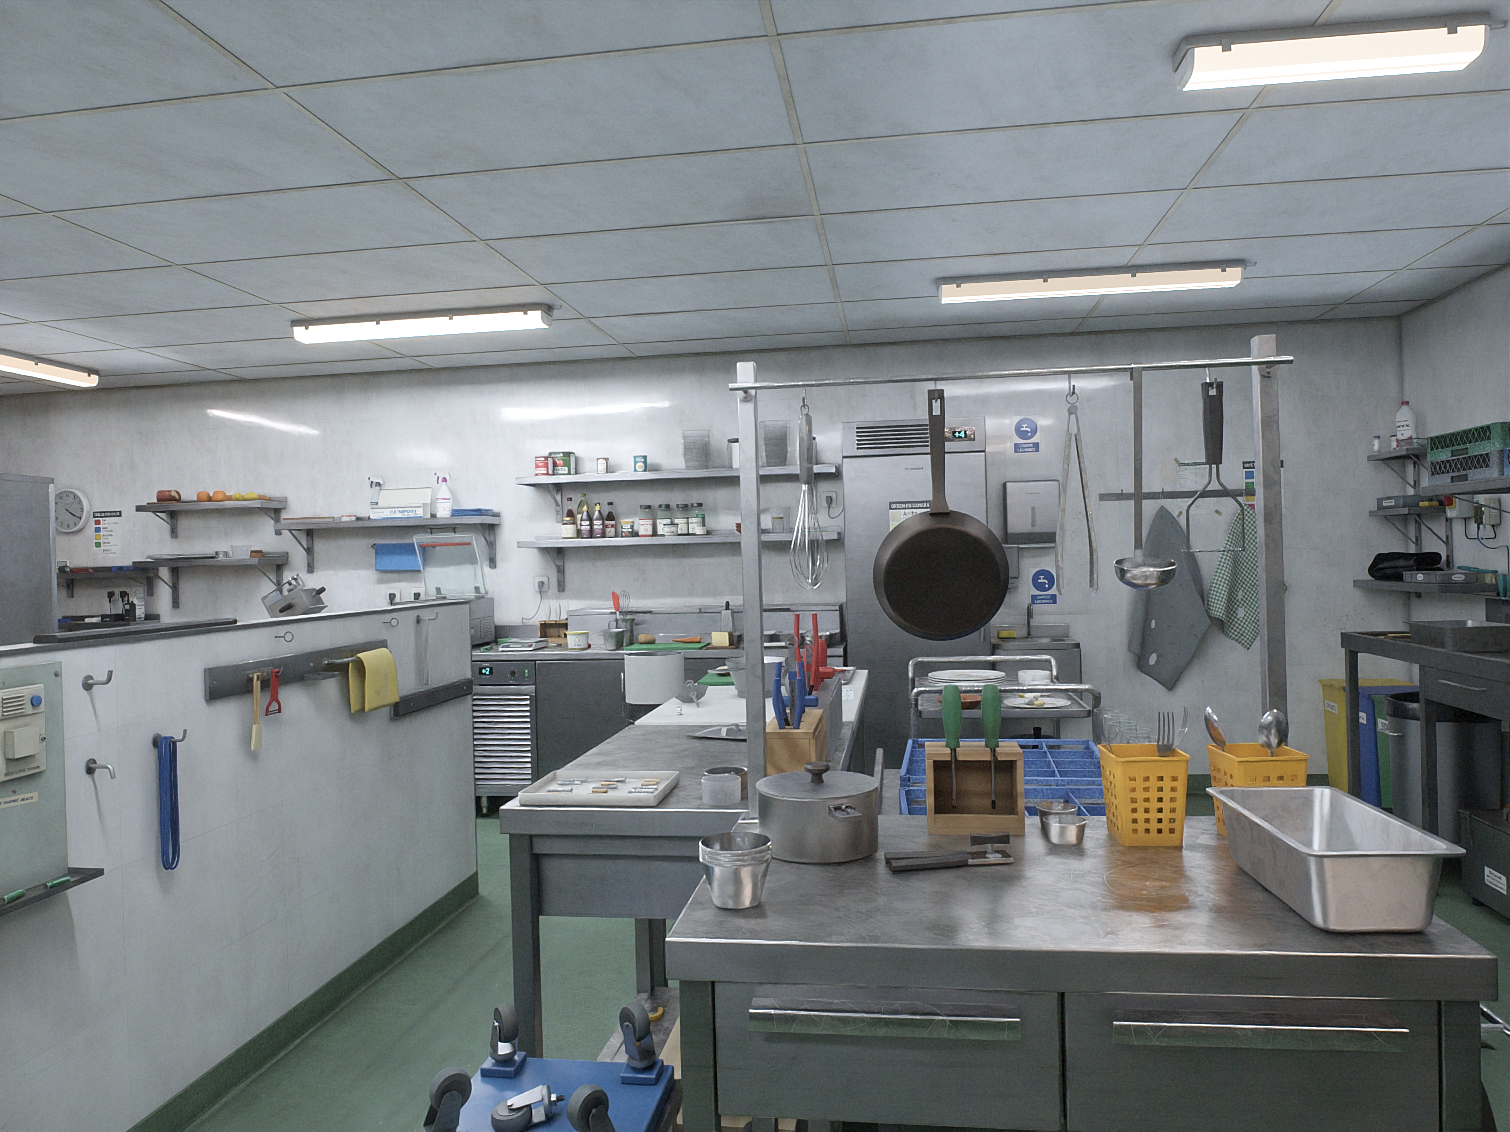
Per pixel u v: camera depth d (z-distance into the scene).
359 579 6.155
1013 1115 1.132
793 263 4.106
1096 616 5.541
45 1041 2.014
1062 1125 2.335
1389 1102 1.076
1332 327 5.367
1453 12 2.246
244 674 2.658
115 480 6.394
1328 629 5.370
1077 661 5.189
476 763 5.320
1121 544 5.522
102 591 6.407
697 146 2.910
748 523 1.699
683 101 2.619
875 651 4.991
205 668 2.523
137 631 2.328
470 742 4.073
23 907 1.975
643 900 1.850
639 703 4.022
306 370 6.020
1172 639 5.459
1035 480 5.471
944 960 1.131
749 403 1.699
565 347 5.580
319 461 6.193
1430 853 1.087
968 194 3.360
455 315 4.684
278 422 6.232
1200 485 5.462
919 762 2.625
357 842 3.210
